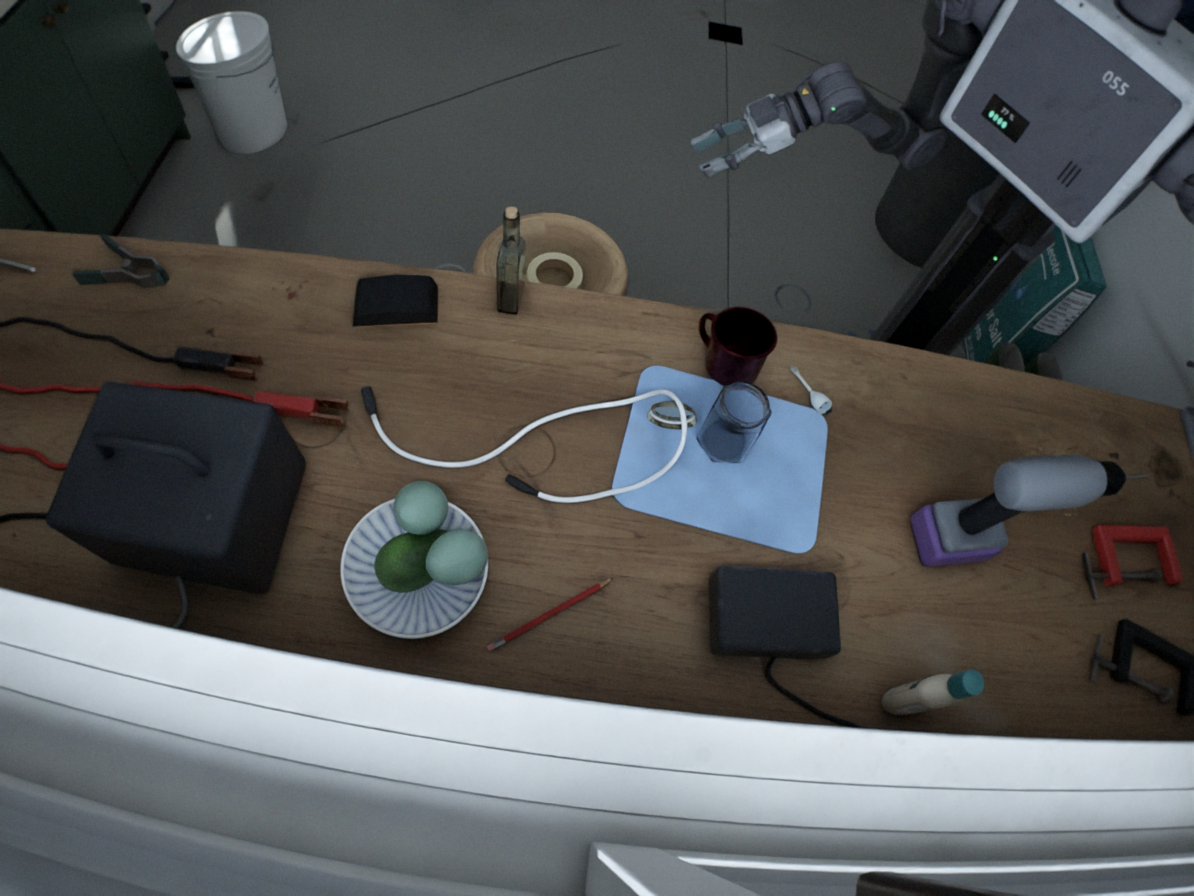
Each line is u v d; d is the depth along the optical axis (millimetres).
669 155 2447
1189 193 700
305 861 369
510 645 782
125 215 2118
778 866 377
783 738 452
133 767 406
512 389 924
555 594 812
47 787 387
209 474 674
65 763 401
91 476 660
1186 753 462
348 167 2296
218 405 707
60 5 1450
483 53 2637
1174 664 827
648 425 915
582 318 984
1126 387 1587
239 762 417
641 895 240
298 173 2269
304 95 2454
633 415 920
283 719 430
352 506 836
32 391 856
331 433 875
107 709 418
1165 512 939
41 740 405
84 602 751
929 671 807
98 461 667
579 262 1391
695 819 429
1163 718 797
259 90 2101
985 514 779
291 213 2187
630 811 425
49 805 351
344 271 987
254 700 433
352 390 904
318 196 2227
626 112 2536
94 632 438
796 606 778
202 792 406
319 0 2755
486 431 895
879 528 884
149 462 673
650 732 448
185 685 432
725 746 448
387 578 744
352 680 445
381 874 377
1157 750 462
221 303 947
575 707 451
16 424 838
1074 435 982
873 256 2328
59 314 918
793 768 444
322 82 2494
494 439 891
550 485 870
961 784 445
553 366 945
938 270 1305
